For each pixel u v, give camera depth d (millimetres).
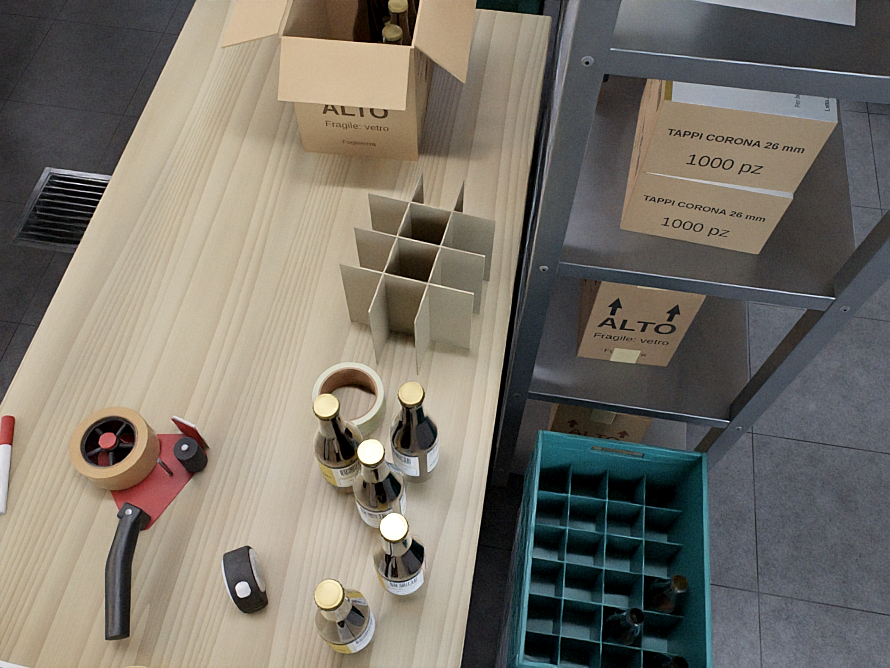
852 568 1816
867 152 2440
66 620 956
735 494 1902
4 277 2223
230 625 952
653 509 1469
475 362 1128
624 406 1410
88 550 997
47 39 2707
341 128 1268
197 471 1041
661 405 1409
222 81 1411
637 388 1426
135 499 1028
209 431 1077
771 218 995
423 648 938
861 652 1727
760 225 1010
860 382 2050
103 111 2540
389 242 1068
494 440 1973
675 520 1500
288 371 1122
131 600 967
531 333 1232
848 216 1092
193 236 1241
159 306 1177
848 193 1113
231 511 1021
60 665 931
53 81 2607
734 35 749
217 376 1118
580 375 1440
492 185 1290
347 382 1106
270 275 1204
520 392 1427
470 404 1095
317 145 1310
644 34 751
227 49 1452
